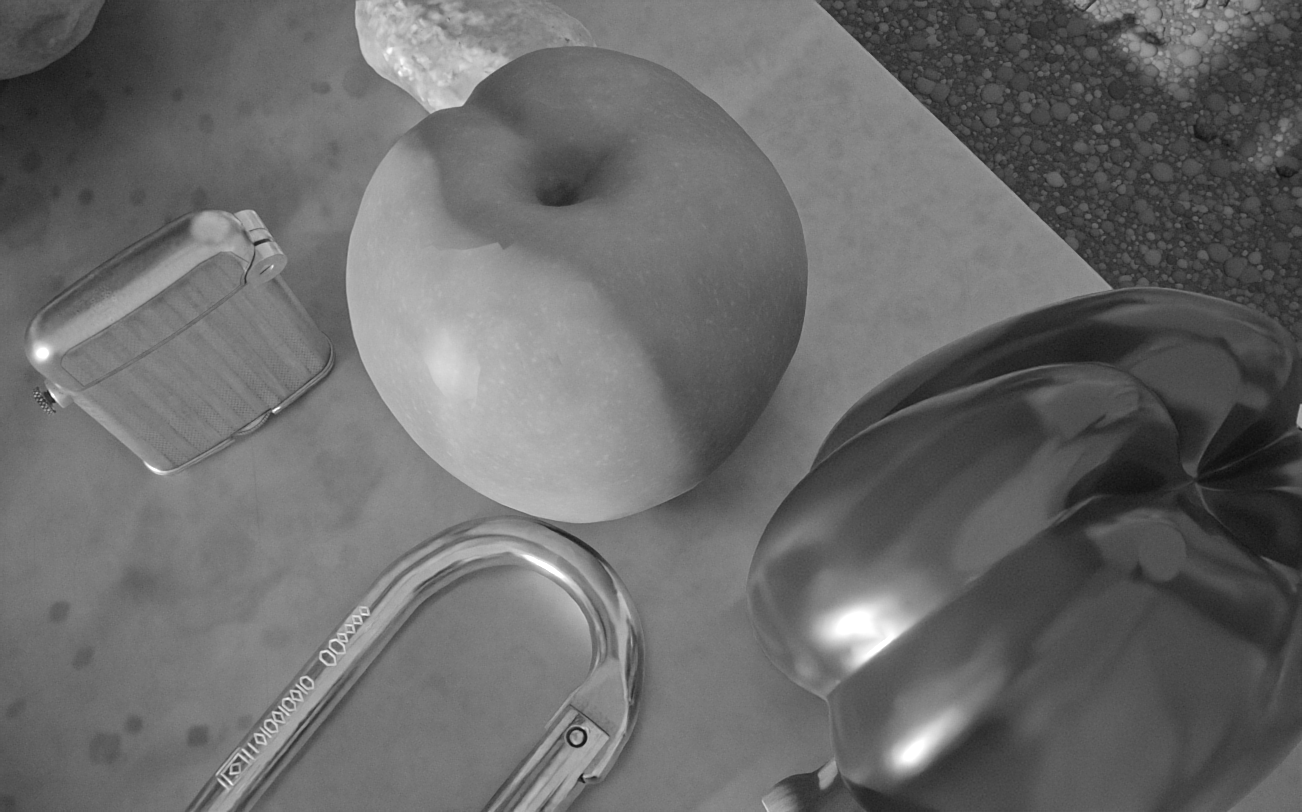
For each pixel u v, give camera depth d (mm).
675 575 375
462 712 371
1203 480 307
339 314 398
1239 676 287
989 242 390
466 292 314
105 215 410
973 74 1389
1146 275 1331
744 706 366
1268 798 353
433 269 317
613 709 357
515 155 329
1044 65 1386
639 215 317
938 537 290
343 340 397
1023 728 285
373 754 370
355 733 372
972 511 288
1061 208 1352
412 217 322
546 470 326
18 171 415
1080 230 1346
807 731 364
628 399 319
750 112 404
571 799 354
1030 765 287
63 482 393
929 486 292
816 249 393
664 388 320
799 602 307
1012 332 315
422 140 331
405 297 321
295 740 365
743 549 376
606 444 322
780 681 367
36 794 374
